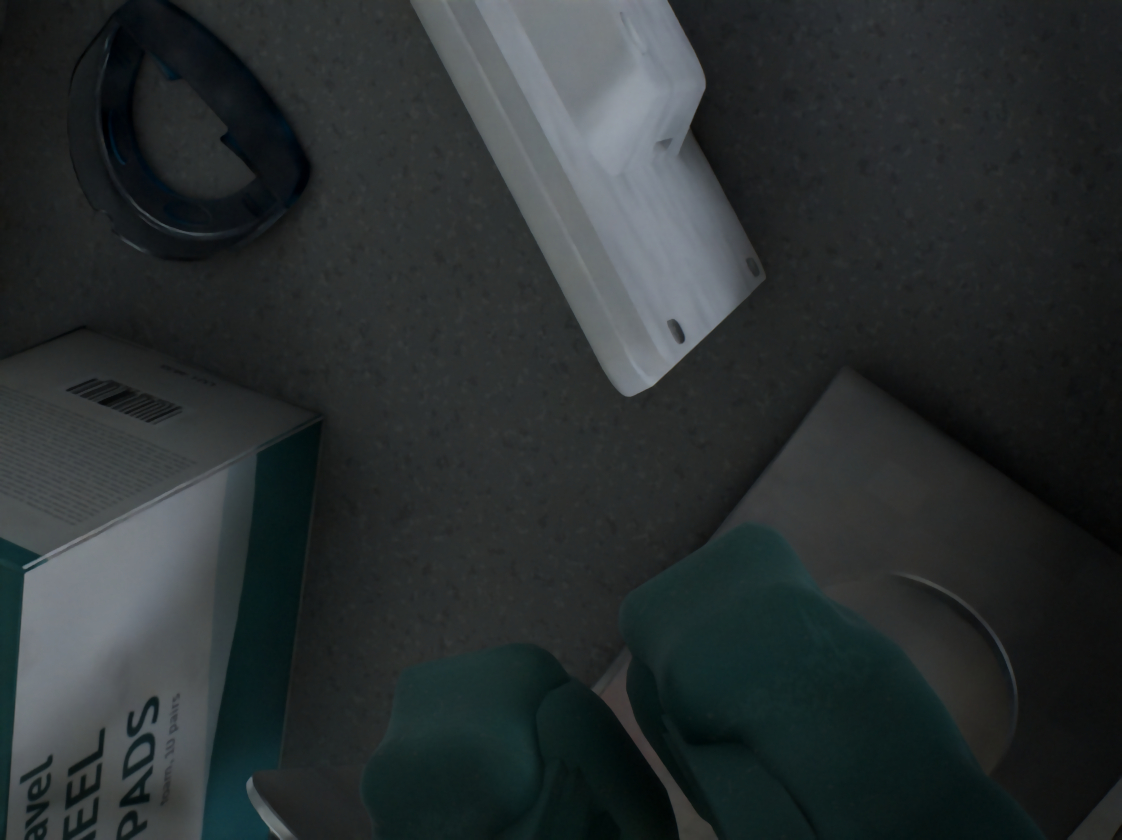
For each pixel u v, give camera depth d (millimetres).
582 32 373
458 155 526
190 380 577
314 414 566
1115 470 454
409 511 560
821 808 155
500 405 537
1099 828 470
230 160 564
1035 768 404
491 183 523
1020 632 426
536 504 538
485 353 535
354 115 539
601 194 362
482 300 532
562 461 531
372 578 571
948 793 150
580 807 175
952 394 471
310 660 590
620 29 376
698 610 170
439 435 549
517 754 173
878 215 471
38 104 595
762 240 487
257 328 572
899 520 441
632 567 527
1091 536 449
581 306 345
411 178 535
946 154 459
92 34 579
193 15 559
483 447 542
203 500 528
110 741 523
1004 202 454
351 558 574
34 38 590
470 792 173
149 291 589
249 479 543
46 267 608
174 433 544
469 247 530
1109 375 450
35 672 488
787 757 160
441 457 550
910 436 458
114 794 532
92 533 492
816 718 163
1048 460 462
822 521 438
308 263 558
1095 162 441
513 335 530
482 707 176
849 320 480
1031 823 146
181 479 522
